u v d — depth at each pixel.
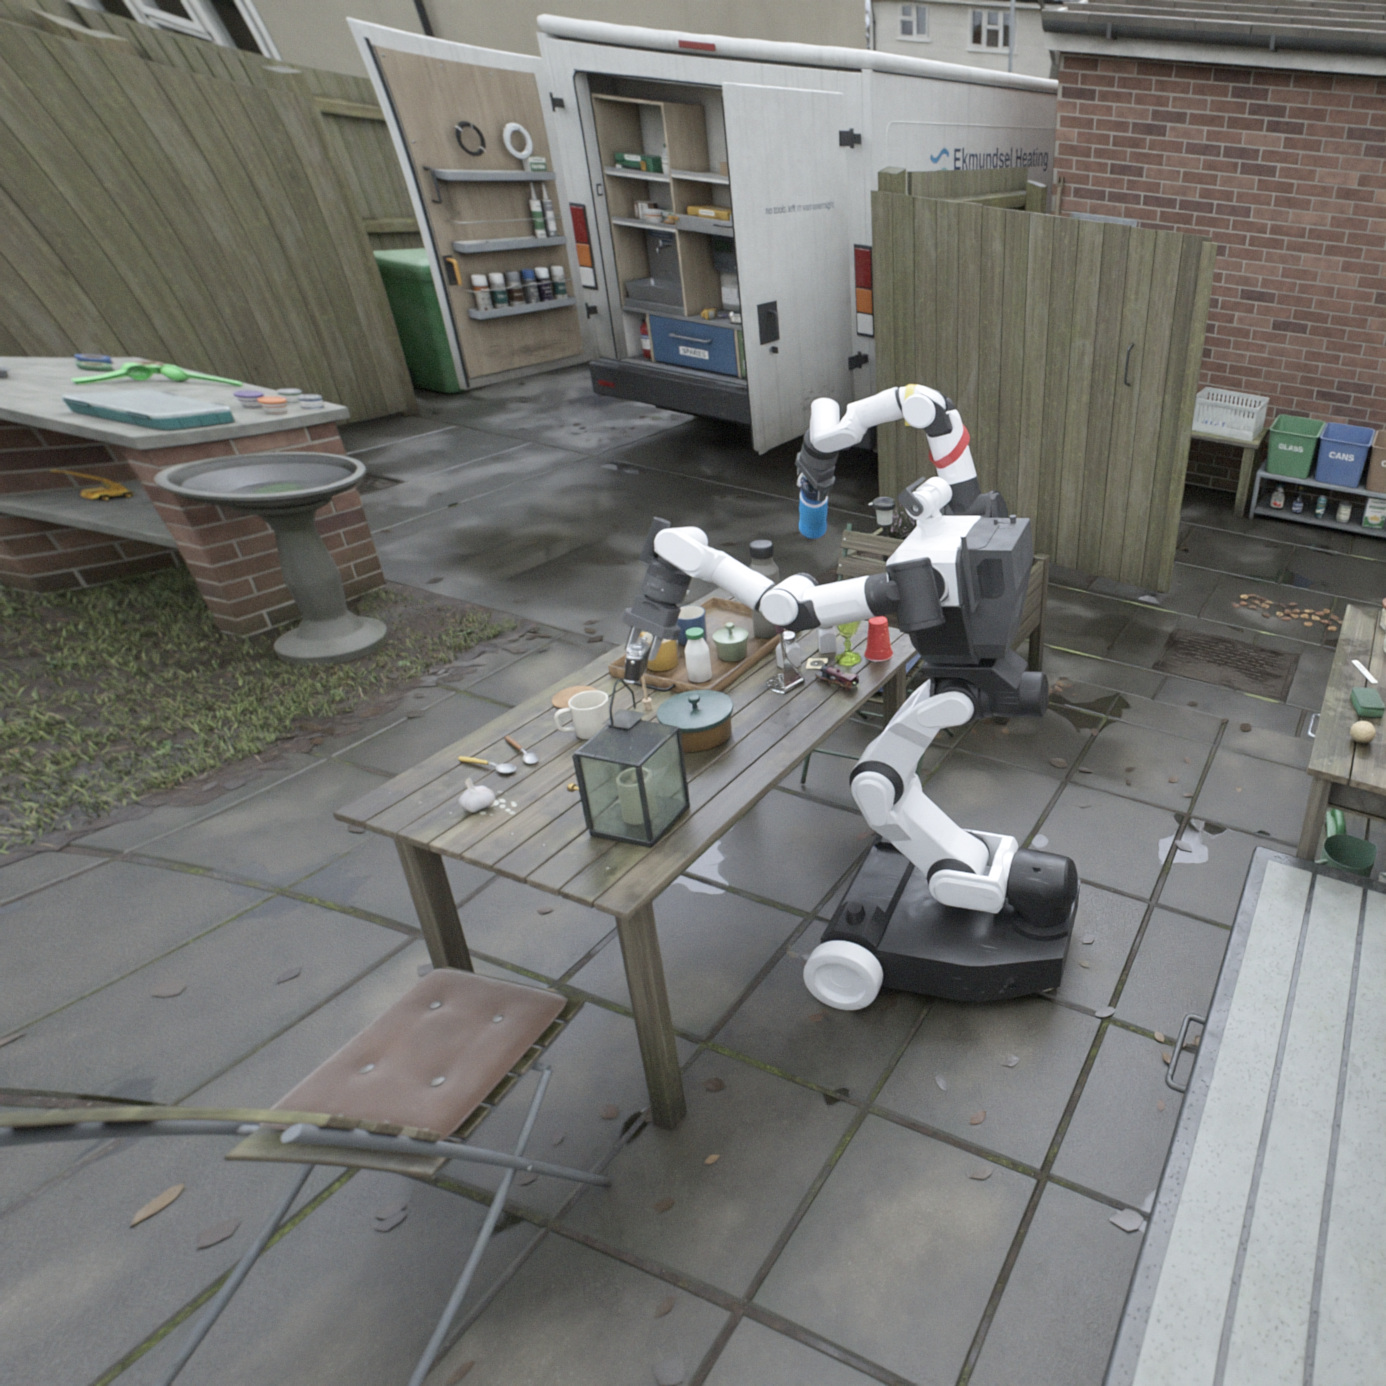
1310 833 2.362
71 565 4.087
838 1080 2.361
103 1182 2.168
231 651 3.790
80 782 3.125
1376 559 5.567
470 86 4.795
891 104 4.927
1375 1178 1.620
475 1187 2.096
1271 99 5.394
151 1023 2.439
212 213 5.242
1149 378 4.373
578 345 5.678
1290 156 5.480
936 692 2.346
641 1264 1.981
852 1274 1.983
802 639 2.755
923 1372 1.850
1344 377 5.876
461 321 4.978
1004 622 2.161
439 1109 1.702
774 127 4.234
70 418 3.550
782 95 4.240
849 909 2.516
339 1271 1.987
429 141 4.669
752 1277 1.966
